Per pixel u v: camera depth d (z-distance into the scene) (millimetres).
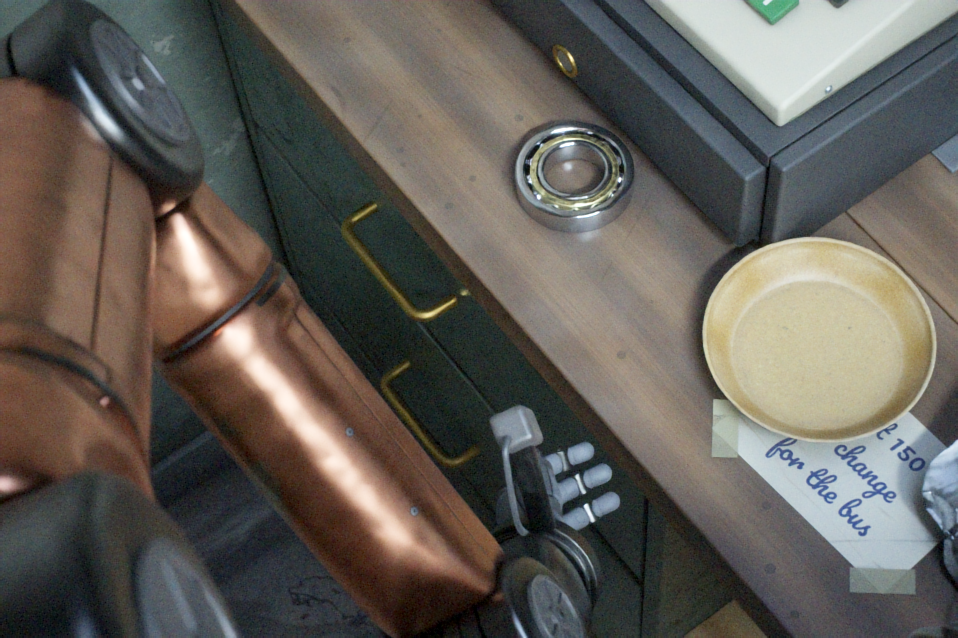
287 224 1685
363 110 1180
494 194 1135
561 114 1165
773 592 978
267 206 1754
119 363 483
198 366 673
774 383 1043
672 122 1061
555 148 1129
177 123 645
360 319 1638
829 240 1067
